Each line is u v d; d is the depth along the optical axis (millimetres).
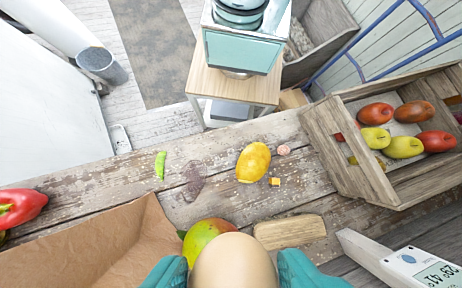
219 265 58
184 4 1512
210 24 388
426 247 333
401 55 753
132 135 1194
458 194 415
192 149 360
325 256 343
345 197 378
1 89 559
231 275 54
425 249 329
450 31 598
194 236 226
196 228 240
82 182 320
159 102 1271
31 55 730
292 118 407
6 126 530
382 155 403
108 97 1235
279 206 355
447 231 356
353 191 322
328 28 1013
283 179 370
